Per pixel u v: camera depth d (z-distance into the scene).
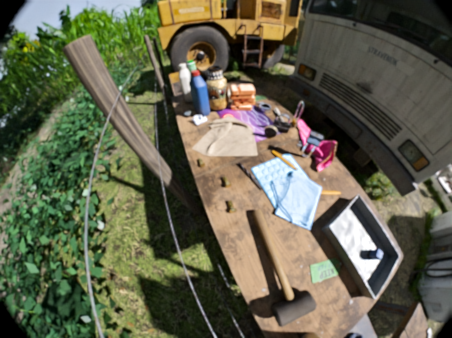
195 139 0.582
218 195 0.436
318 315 0.215
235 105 0.676
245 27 1.812
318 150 0.486
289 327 0.208
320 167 0.481
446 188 0.895
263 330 0.210
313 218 0.380
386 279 0.195
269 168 0.486
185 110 0.722
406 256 0.726
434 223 0.731
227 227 0.378
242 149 0.541
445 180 0.990
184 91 0.697
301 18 2.816
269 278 0.293
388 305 0.227
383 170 0.928
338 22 0.713
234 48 3.268
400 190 0.773
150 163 0.501
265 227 0.350
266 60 3.180
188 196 0.916
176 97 0.828
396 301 0.491
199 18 1.568
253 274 0.302
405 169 0.728
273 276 0.296
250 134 0.589
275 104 0.745
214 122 0.615
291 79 1.672
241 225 0.381
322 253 0.317
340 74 1.042
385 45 0.490
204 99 0.589
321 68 1.213
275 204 0.410
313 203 0.396
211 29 1.818
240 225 0.381
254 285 0.285
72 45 0.112
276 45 2.861
